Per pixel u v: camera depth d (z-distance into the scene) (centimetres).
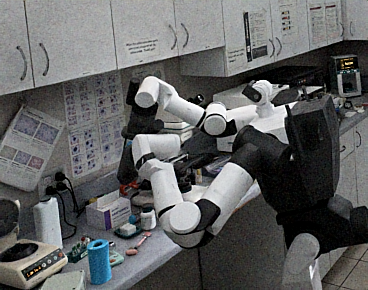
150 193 212.4
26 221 189.8
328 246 156.1
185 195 204.8
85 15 179.9
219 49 253.7
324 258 283.2
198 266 278.3
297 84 305.3
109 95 226.9
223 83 300.9
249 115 176.7
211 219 119.8
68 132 208.4
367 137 344.7
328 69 428.3
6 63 154.6
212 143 287.5
